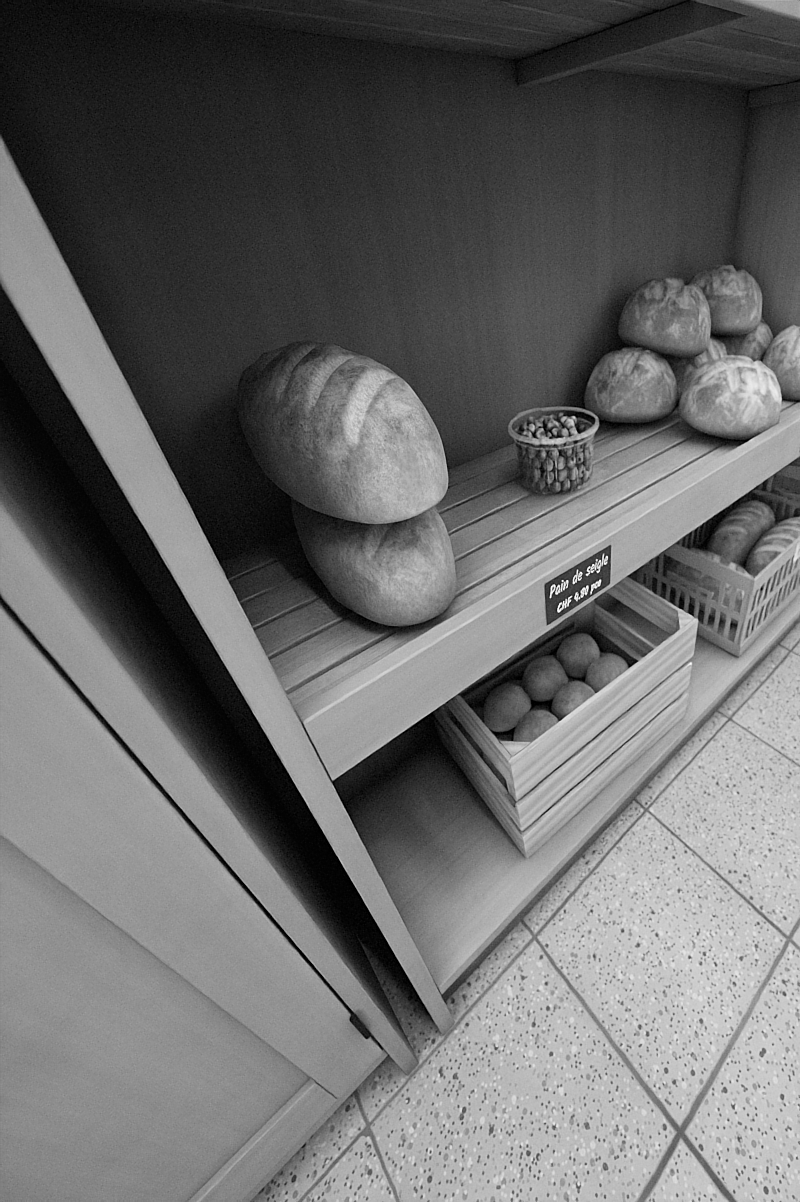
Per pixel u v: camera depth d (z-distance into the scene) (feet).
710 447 2.367
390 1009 2.203
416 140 1.747
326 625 1.499
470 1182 1.910
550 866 2.402
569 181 2.219
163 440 1.581
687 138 2.595
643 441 2.470
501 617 1.432
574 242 2.360
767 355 2.849
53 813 0.834
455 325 2.108
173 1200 1.448
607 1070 2.133
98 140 1.262
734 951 2.440
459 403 2.264
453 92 1.770
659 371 2.464
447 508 2.043
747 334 2.969
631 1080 2.105
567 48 1.700
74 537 1.001
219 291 1.536
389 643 1.417
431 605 1.404
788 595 3.708
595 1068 2.140
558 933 2.542
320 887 2.069
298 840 2.237
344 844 1.340
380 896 1.535
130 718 0.860
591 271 2.494
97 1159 1.202
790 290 3.069
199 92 1.350
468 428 2.348
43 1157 1.098
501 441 2.512
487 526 1.902
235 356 1.626
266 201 1.532
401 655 1.257
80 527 1.125
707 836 2.881
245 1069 1.447
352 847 1.366
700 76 2.343
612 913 2.599
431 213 1.873
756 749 3.308
